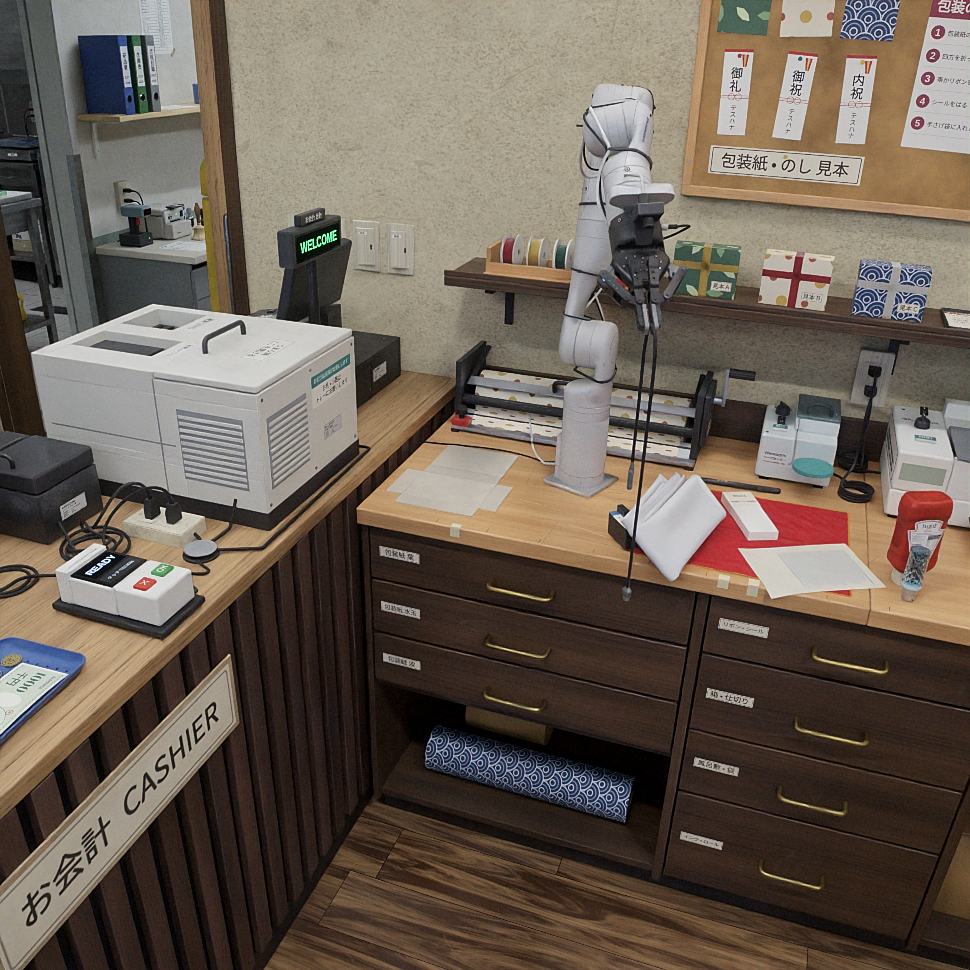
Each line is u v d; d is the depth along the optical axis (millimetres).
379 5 1953
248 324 1738
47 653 1228
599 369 1703
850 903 1777
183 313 1814
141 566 1336
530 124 1955
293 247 1711
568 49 1864
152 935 1353
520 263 1995
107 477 1638
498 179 2030
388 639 1890
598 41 1838
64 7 3493
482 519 1718
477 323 2196
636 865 1955
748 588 1537
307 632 1684
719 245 1831
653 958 1835
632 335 2079
